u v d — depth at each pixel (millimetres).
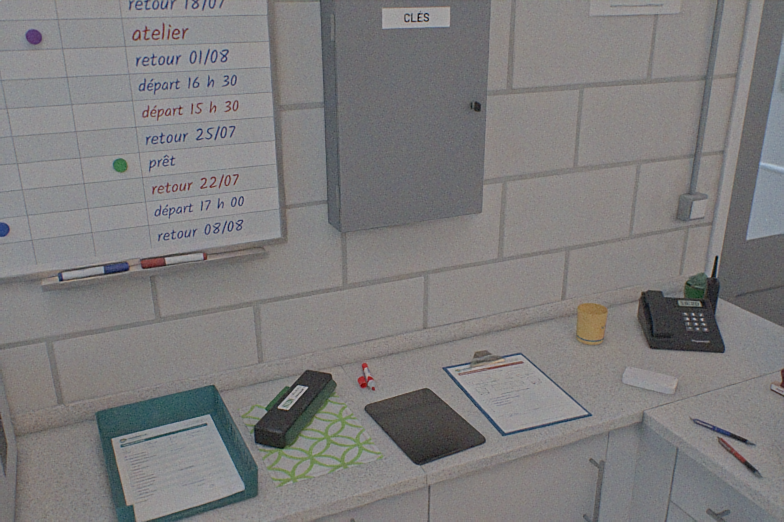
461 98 1664
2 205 1414
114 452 1511
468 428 1580
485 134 1830
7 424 1419
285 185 1656
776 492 1389
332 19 1487
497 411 1648
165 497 1377
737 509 1491
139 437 1559
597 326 1934
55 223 1465
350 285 1814
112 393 1641
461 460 1487
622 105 1980
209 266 1559
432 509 1527
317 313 1799
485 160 1856
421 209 1717
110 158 1468
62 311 1542
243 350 1749
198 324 1680
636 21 1909
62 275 1465
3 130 1373
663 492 1687
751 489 1406
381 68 1561
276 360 1782
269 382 1782
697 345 1913
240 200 1608
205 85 1497
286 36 1549
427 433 1563
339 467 1466
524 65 1811
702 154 2165
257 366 1759
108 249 1525
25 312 1512
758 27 2074
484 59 1656
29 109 1379
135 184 1504
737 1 2028
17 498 1383
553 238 2032
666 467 1665
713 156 2186
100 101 1426
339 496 1384
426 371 1829
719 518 1486
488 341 1980
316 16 1561
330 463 1478
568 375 1807
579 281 2126
